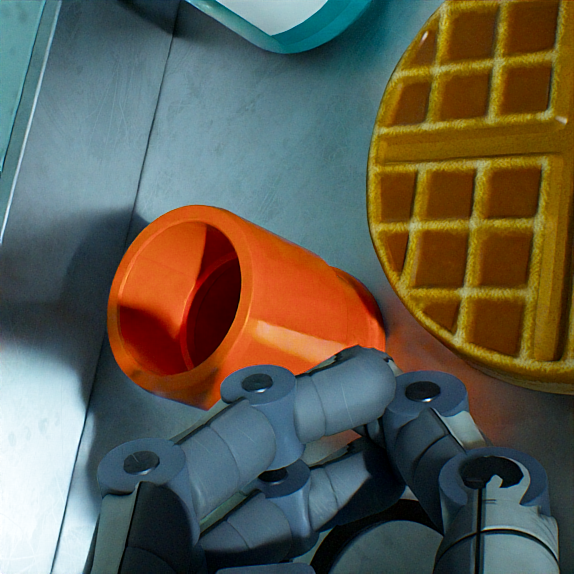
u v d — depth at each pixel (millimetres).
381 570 510
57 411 629
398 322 542
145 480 250
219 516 277
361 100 594
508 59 501
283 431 272
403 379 287
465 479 248
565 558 464
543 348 457
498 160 490
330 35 605
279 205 606
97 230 650
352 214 576
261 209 612
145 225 660
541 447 484
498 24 510
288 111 621
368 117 588
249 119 636
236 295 570
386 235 513
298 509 279
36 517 618
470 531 235
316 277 515
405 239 508
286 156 613
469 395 510
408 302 496
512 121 491
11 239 610
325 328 509
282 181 609
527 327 460
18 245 613
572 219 466
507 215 482
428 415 271
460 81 515
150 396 620
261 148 625
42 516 620
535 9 503
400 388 284
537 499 242
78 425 638
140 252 527
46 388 624
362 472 283
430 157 516
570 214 468
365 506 284
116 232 659
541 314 460
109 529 241
